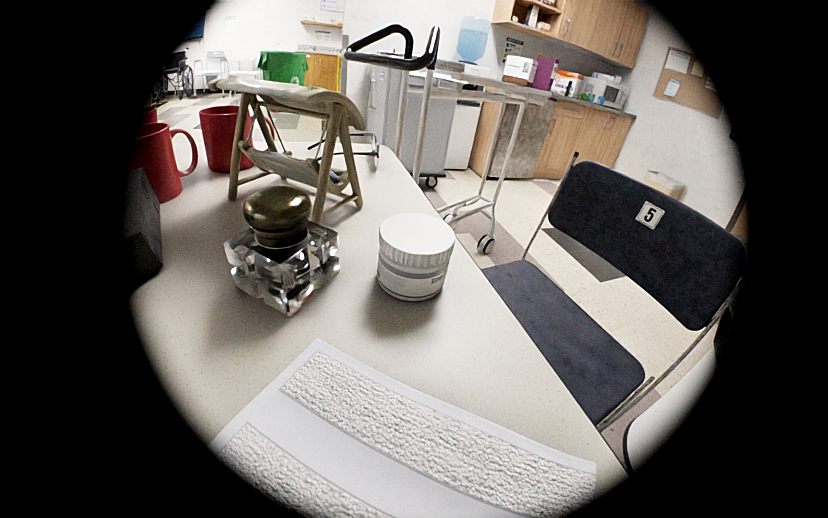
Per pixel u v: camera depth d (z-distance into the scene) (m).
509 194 2.554
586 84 3.034
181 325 0.194
